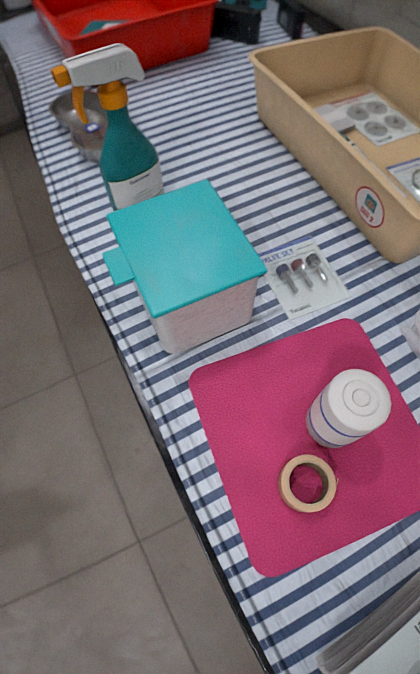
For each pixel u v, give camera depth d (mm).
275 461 389
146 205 408
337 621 322
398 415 407
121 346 455
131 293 489
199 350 450
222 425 407
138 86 707
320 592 335
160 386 431
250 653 949
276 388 425
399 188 557
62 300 1475
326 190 555
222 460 391
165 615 998
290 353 444
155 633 976
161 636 973
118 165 465
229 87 697
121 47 367
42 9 681
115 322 470
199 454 396
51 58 779
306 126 518
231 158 602
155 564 1060
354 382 323
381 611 313
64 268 1545
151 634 975
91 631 977
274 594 335
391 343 449
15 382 1324
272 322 465
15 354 1374
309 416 384
